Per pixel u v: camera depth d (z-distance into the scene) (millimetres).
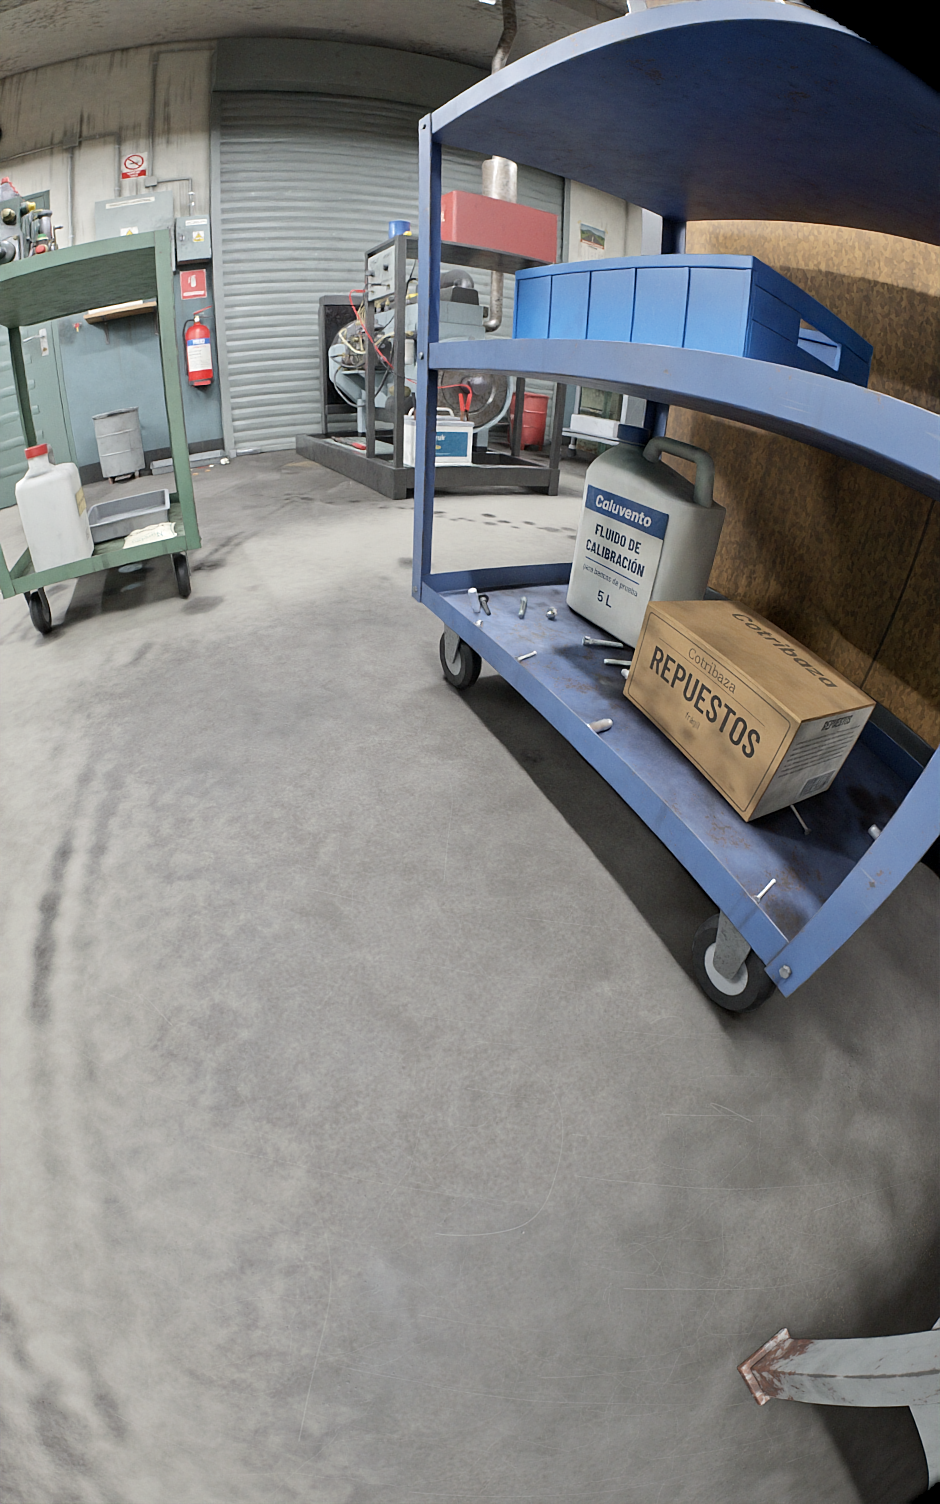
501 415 1918
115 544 1091
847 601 546
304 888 548
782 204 253
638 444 575
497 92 203
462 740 729
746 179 235
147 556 977
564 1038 423
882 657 516
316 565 1244
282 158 1647
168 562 1324
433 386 577
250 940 500
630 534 596
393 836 601
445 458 1735
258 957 487
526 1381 210
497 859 576
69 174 1280
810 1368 125
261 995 457
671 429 725
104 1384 188
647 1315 236
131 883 546
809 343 339
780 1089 357
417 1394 209
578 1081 392
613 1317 240
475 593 717
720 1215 286
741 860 404
